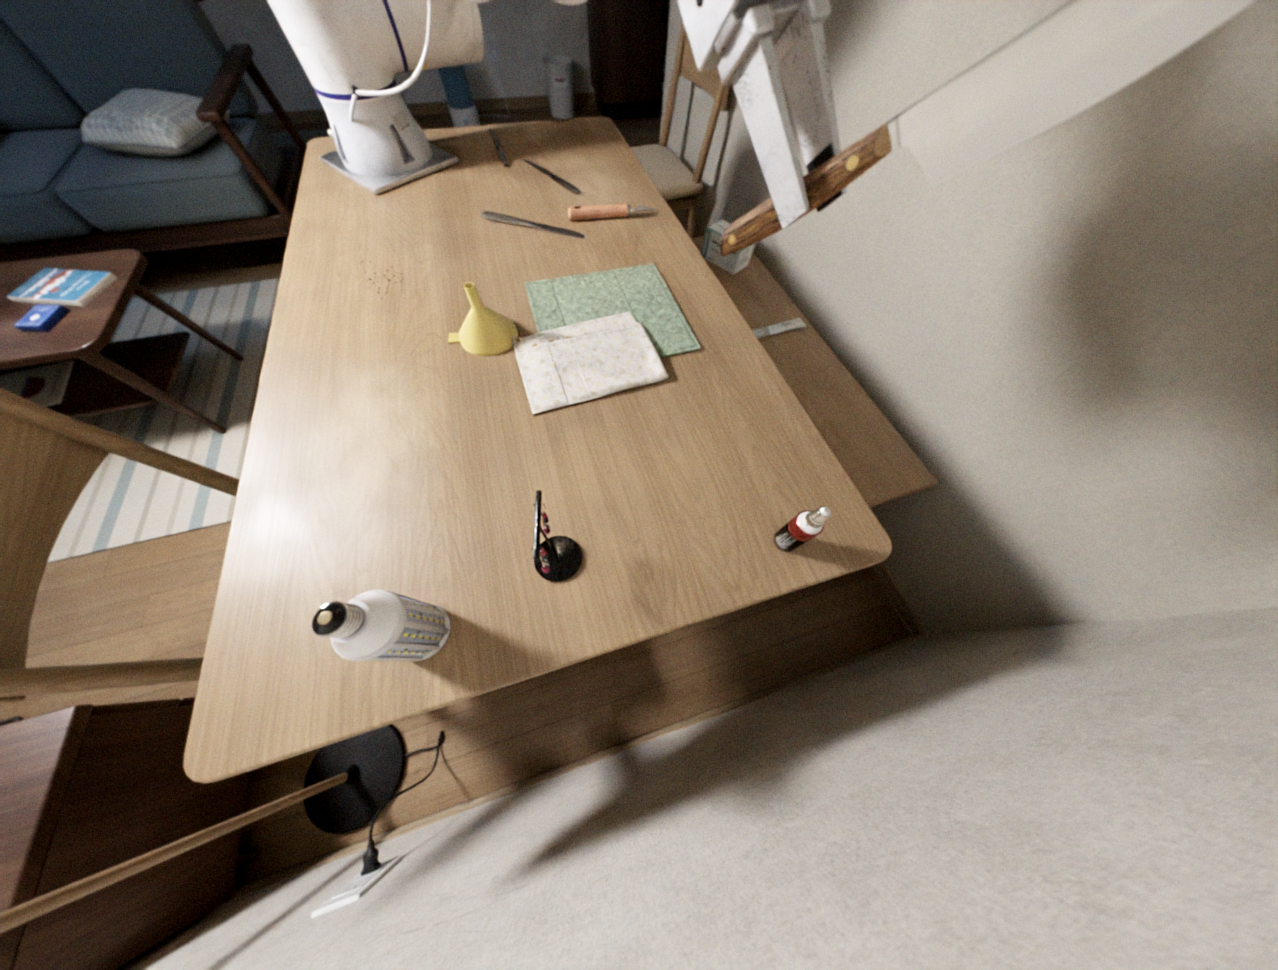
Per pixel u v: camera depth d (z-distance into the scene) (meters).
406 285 0.624
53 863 0.504
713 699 0.973
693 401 0.526
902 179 0.777
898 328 0.869
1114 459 0.583
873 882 0.259
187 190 1.358
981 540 0.812
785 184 0.236
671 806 0.487
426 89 2.503
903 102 0.738
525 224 0.714
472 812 0.774
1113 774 0.285
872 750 0.455
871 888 0.255
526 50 2.481
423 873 0.540
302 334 0.561
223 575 0.390
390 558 0.405
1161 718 0.332
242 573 0.392
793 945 0.232
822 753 0.494
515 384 0.529
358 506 0.432
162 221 1.411
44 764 0.528
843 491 0.466
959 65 0.641
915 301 0.816
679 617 0.387
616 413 0.511
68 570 1.067
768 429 0.508
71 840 0.525
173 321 1.547
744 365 0.564
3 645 0.396
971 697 0.513
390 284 0.623
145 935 0.571
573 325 0.580
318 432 0.479
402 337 0.565
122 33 1.343
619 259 0.680
